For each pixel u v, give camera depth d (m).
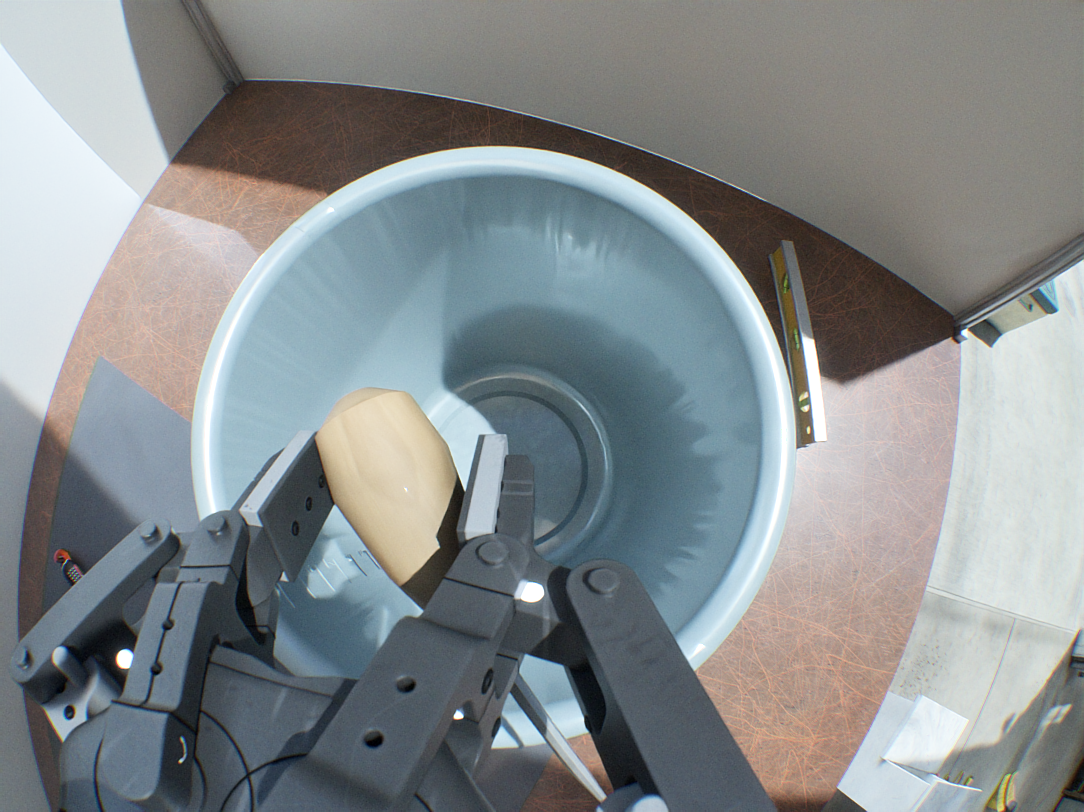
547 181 0.223
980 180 0.293
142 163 0.500
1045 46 0.100
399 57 0.505
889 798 0.601
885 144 0.346
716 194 0.529
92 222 0.450
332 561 0.251
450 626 0.064
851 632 0.407
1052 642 0.939
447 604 0.068
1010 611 1.019
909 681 0.998
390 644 0.055
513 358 0.452
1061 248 0.259
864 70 0.283
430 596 0.100
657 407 0.319
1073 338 1.316
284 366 0.243
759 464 0.190
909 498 0.441
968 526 1.116
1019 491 1.136
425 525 0.100
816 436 0.419
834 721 0.379
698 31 0.341
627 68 0.425
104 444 0.448
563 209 0.240
